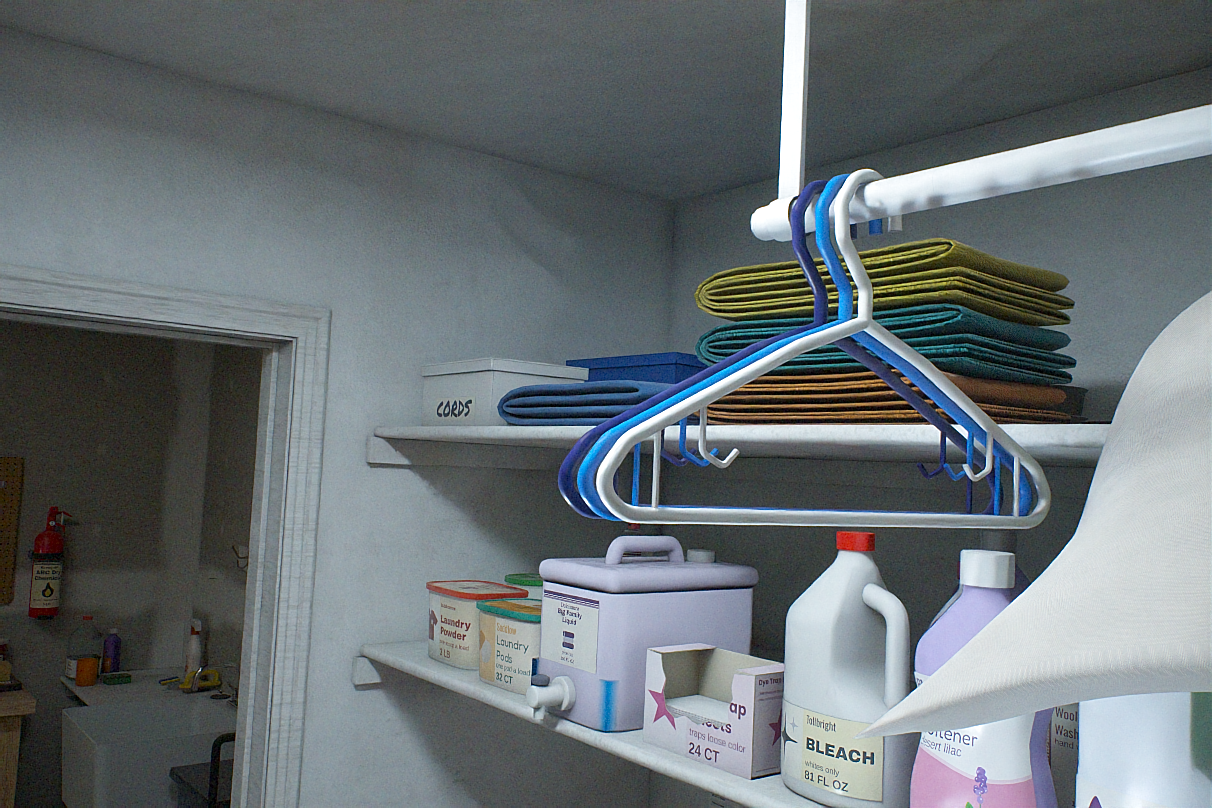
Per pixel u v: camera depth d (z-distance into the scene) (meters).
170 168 1.625
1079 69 1.454
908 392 0.771
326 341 1.759
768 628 1.971
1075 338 1.543
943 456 0.794
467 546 1.940
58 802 4.407
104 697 4.078
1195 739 0.777
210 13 1.406
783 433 1.072
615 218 2.178
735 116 1.708
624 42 1.434
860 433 0.995
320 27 1.434
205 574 4.568
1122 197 1.505
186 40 1.503
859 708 1.022
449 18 1.384
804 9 0.760
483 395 1.662
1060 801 1.026
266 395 1.788
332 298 1.786
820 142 1.820
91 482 4.512
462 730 1.924
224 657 4.296
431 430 1.661
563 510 2.078
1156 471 0.650
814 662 1.055
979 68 1.466
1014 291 1.125
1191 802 0.772
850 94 1.587
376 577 1.825
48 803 4.384
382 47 1.493
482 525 1.961
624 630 1.290
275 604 1.713
